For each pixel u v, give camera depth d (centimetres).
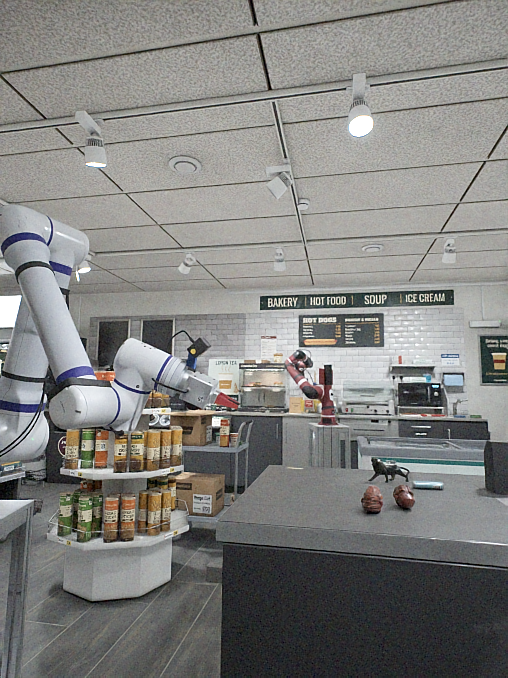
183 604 239.2
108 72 194.2
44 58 187.2
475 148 250.3
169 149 255.3
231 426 503.3
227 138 243.4
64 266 127.0
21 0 159.8
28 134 242.3
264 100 206.3
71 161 270.5
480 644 77.9
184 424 347.7
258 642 85.6
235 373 579.1
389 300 550.8
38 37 176.2
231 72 193.0
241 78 196.6
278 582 86.1
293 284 567.7
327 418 414.9
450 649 78.7
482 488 125.7
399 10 162.1
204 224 368.2
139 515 255.3
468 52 180.6
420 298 543.4
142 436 251.9
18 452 124.9
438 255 442.9
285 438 489.7
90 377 99.3
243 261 471.2
